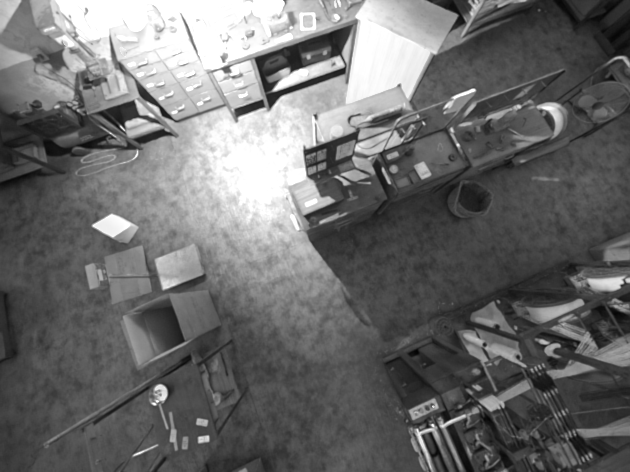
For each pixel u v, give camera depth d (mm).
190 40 2371
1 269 2832
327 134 1860
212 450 2491
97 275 2004
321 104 3243
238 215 2956
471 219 2950
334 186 2060
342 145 1731
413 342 2687
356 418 2547
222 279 2813
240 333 2703
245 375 2623
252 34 2398
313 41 2947
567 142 2937
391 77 2327
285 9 2475
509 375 2625
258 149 3120
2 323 2629
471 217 2954
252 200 2992
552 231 2923
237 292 2786
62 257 2859
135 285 2788
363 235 2911
